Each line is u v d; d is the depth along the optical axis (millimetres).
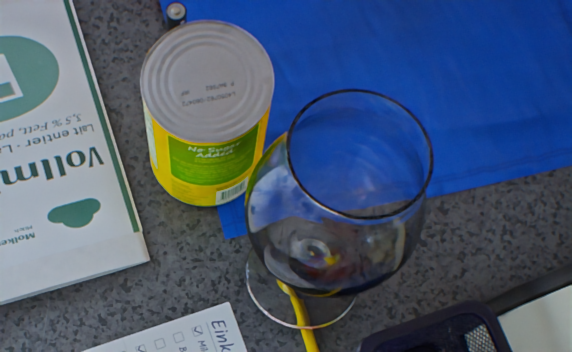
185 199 566
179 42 486
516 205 571
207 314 558
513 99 585
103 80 594
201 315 558
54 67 589
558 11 599
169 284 563
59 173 571
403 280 561
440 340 552
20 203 566
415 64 592
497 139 580
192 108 477
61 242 561
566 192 572
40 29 595
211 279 563
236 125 475
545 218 568
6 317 560
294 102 587
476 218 569
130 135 585
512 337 491
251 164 535
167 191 573
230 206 572
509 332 493
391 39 596
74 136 578
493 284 560
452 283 560
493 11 599
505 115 583
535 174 575
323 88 589
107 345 555
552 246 564
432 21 598
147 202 575
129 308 560
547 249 564
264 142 581
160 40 487
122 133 586
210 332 555
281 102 588
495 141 579
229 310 558
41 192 568
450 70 591
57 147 576
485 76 589
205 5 603
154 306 560
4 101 582
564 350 459
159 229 571
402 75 590
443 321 458
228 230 569
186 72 482
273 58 594
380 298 559
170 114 477
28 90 584
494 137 580
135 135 585
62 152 575
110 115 589
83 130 580
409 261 564
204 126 476
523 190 573
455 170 575
